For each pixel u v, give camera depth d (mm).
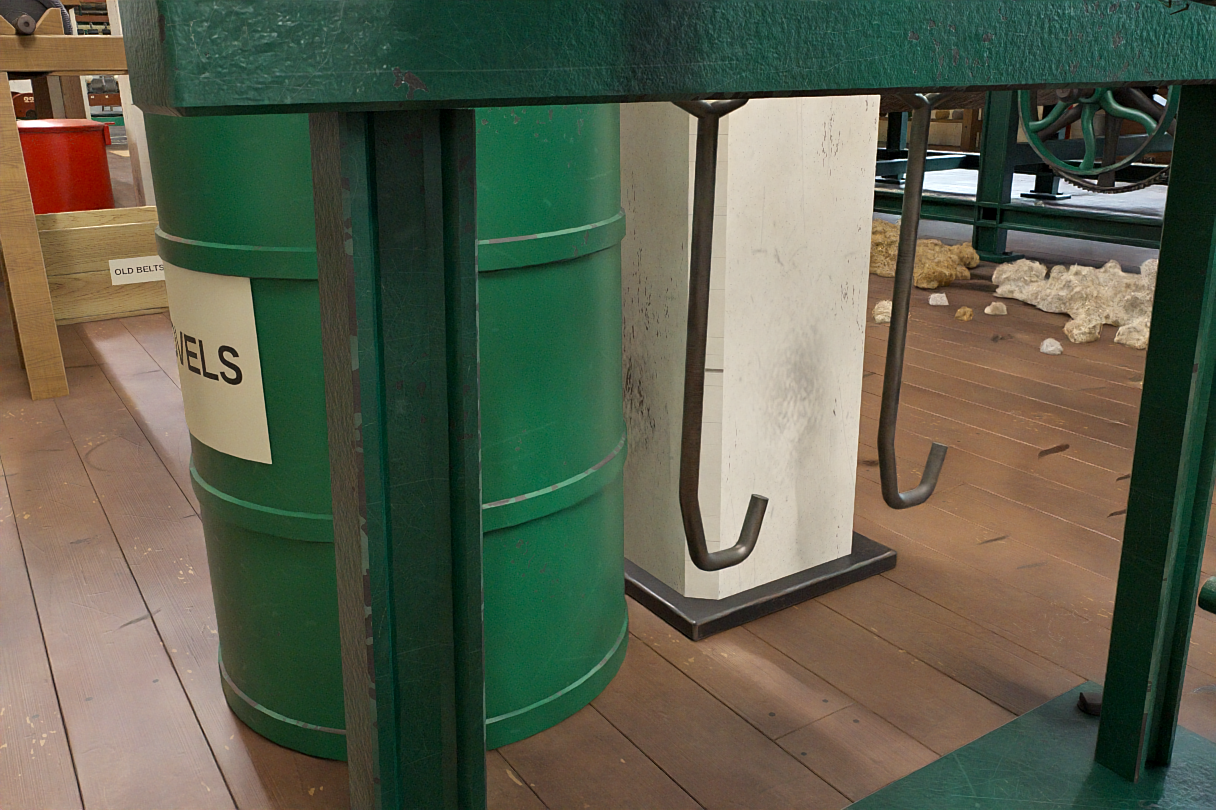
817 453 1089
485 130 724
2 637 1055
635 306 1052
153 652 1023
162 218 803
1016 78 489
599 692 938
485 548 813
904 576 1153
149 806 805
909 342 2145
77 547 1256
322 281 379
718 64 394
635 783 823
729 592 1069
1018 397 1775
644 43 374
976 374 1912
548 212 773
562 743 874
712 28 389
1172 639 782
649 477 1087
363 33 319
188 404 846
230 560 852
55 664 1004
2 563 1218
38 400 1842
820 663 986
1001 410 1708
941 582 1139
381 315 376
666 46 380
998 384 1850
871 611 1080
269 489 796
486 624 832
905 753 854
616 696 939
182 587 1153
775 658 996
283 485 789
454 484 402
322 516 786
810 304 1029
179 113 300
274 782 831
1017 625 1048
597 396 865
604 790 816
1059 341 2135
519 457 808
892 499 679
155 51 301
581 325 827
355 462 376
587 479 864
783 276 1000
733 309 976
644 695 940
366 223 352
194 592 1142
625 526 1147
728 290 967
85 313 2431
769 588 1084
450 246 375
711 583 1059
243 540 830
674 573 1079
